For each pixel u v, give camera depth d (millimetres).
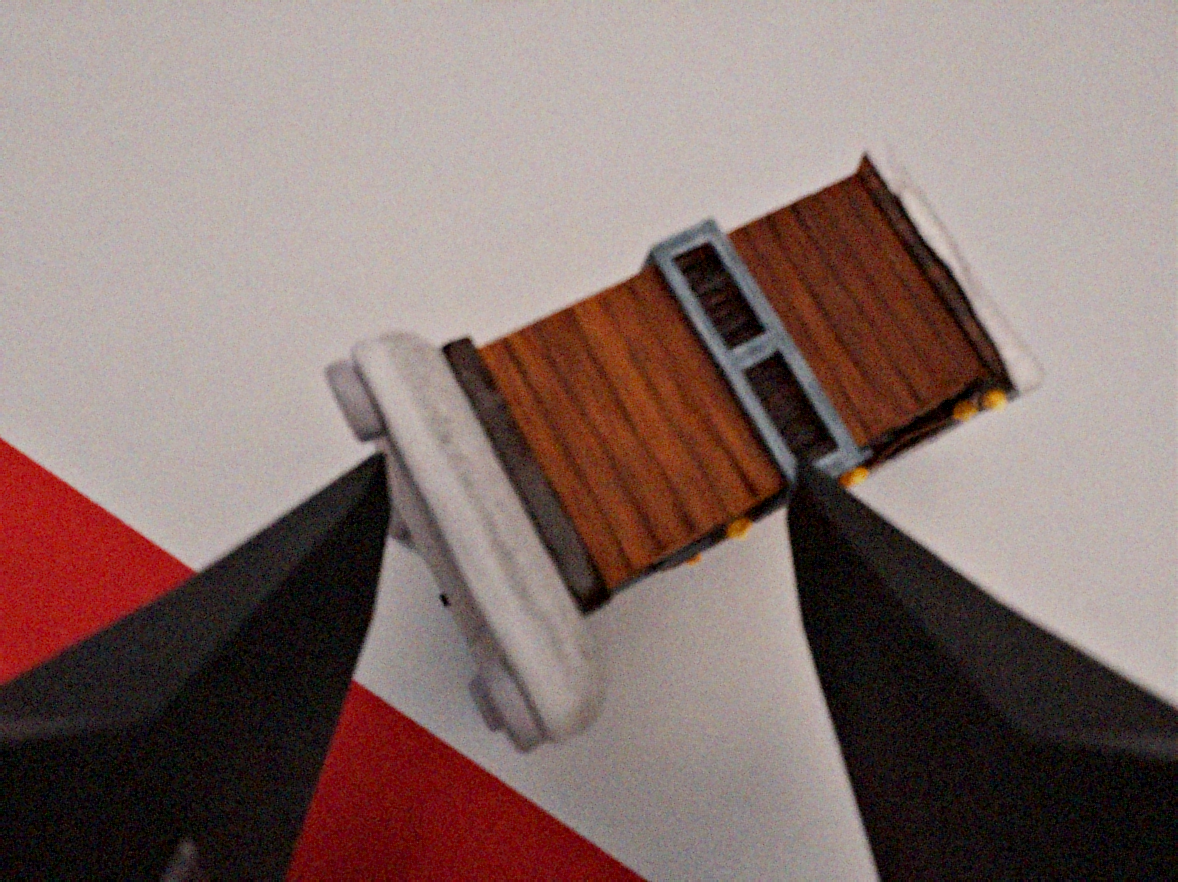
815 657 114
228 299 205
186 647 81
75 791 63
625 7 232
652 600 195
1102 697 76
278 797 96
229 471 196
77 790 64
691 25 232
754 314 130
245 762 88
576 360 126
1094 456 210
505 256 213
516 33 228
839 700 108
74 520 191
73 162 211
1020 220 224
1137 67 238
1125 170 230
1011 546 204
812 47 232
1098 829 63
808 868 184
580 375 125
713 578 197
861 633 100
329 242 211
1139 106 235
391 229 212
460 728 186
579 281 212
